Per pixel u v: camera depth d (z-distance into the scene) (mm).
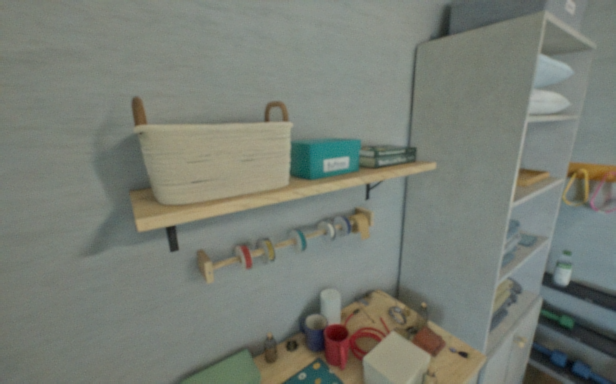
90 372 632
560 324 1483
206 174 491
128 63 559
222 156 499
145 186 621
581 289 1460
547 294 1709
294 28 759
